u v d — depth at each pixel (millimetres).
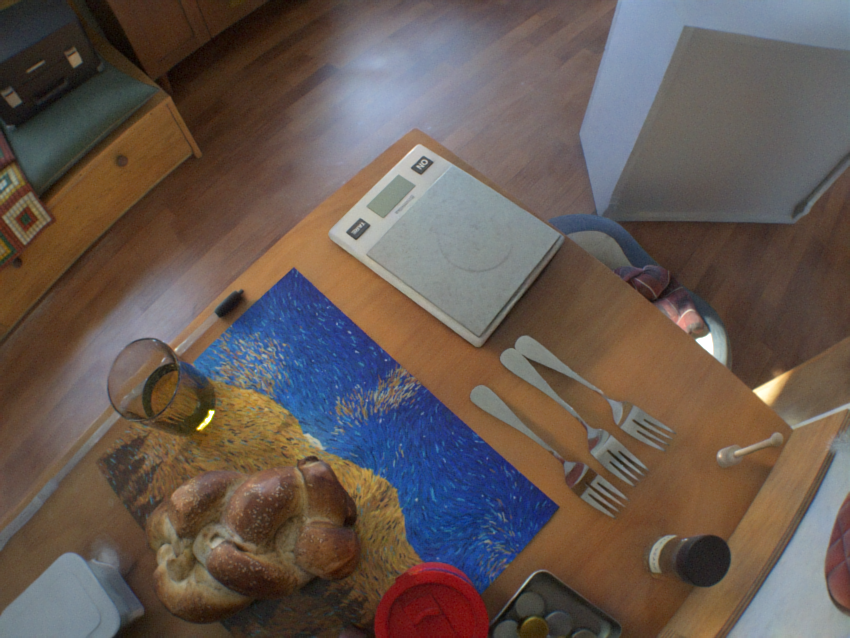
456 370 548
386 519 493
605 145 1475
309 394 540
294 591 438
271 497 438
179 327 1500
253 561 415
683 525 481
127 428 528
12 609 385
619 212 1581
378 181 636
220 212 1643
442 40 1913
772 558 373
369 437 521
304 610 460
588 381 540
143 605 458
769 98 1079
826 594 286
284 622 455
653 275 1346
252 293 585
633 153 1288
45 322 1517
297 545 431
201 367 552
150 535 454
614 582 464
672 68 1006
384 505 498
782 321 1464
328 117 1775
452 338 561
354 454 515
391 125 1753
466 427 525
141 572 471
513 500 498
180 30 1659
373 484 506
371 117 1769
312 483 454
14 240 1272
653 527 482
